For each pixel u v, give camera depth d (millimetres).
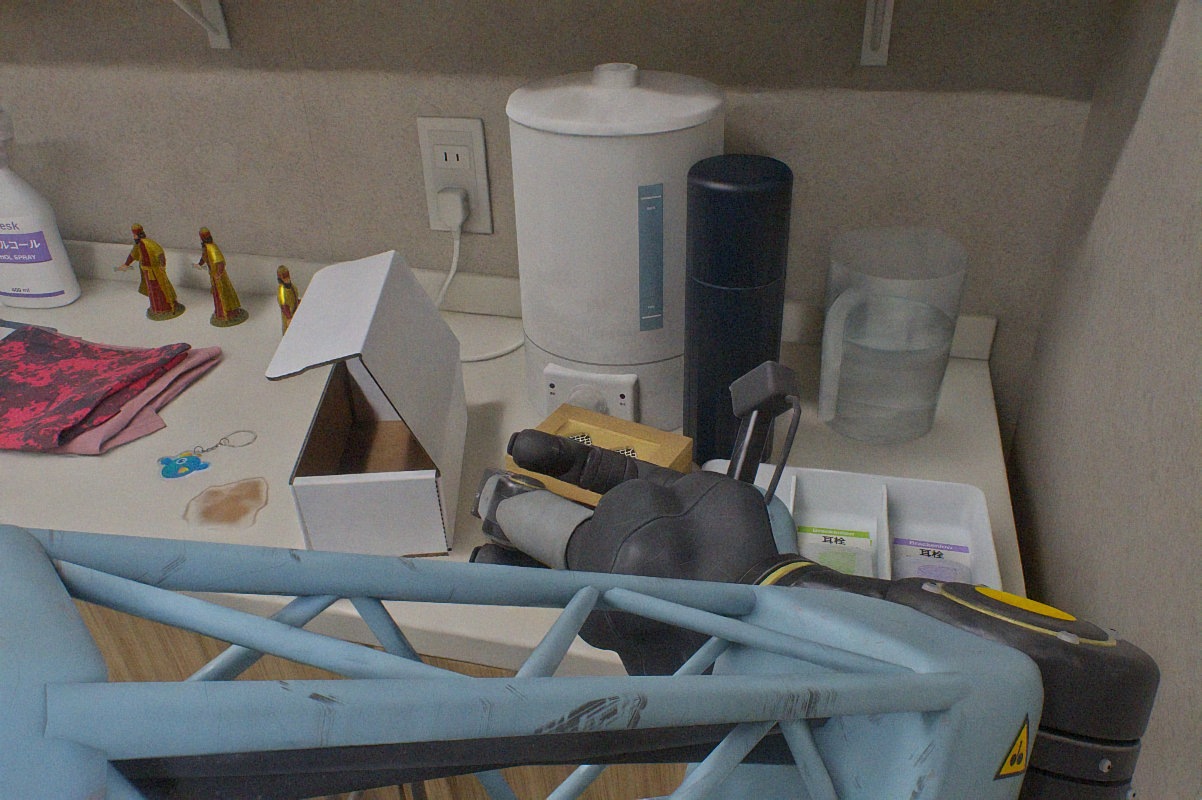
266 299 1099
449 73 933
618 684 153
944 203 878
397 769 167
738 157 684
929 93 833
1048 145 831
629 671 415
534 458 474
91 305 1098
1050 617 286
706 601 249
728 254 661
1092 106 798
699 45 861
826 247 927
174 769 136
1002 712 228
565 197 728
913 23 808
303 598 183
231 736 112
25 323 1056
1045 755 263
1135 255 634
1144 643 537
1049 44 791
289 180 1040
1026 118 824
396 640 195
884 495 690
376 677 142
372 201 1028
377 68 949
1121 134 700
